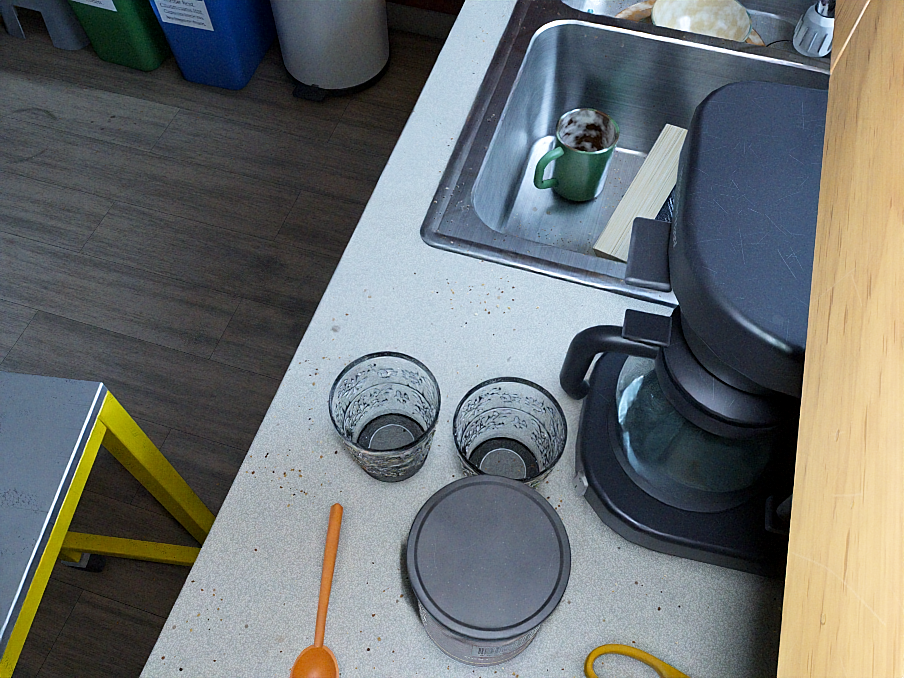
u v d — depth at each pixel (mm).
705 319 381
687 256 383
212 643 588
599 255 890
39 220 1977
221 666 580
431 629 541
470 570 479
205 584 611
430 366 712
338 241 1939
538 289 756
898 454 120
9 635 667
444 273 767
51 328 1808
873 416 134
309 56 2100
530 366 712
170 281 1877
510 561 482
